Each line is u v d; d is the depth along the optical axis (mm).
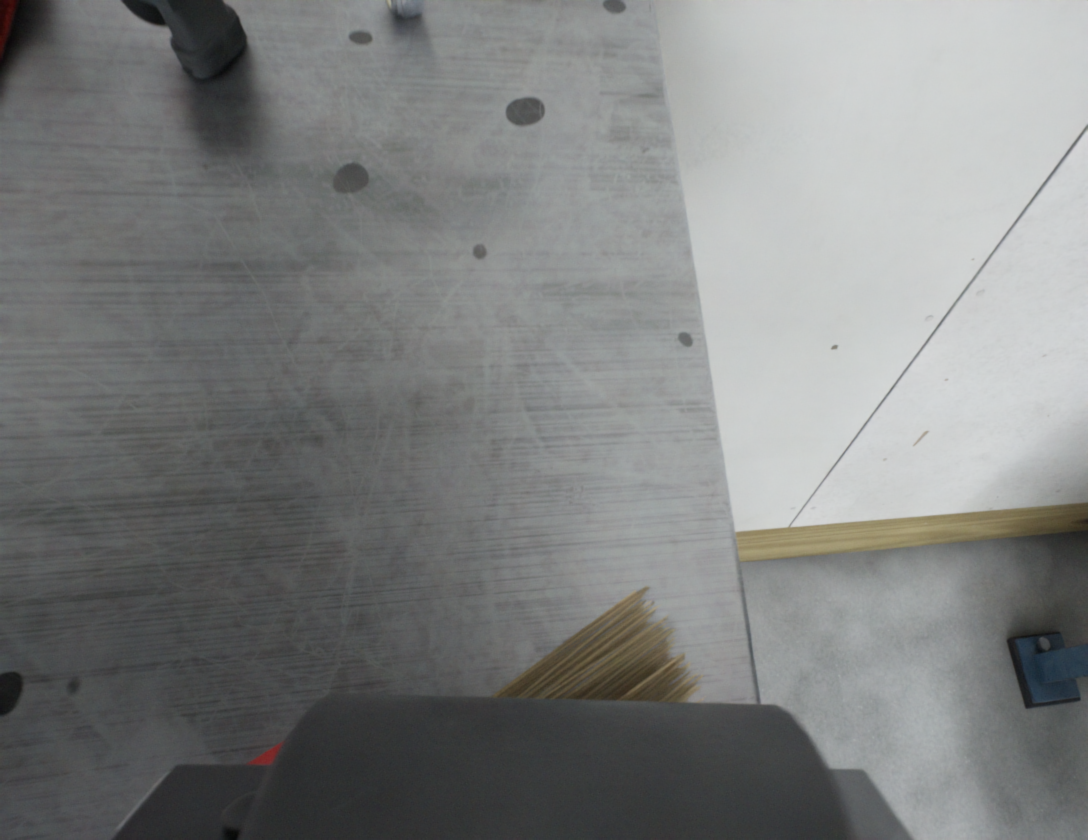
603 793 54
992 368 688
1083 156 461
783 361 624
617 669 147
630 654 148
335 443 185
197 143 214
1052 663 1073
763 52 366
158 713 156
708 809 54
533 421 197
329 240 209
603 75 254
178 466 177
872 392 696
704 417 206
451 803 51
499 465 191
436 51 245
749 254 498
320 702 60
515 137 236
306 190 214
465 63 245
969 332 626
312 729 55
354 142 224
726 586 188
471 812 51
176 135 214
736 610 186
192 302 194
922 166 449
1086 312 625
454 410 195
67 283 190
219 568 169
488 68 246
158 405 182
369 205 216
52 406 177
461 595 176
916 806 1022
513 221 222
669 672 146
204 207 206
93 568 165
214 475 177
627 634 151
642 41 264
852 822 87
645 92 254
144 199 204
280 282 201
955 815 1026
